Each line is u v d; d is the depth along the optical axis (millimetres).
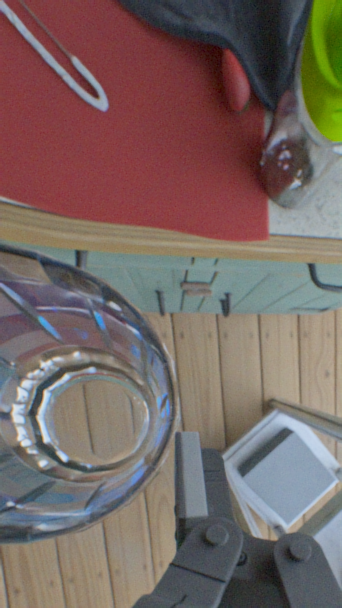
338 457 1527
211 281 745
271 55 382
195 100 384
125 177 377
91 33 362
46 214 367
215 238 410
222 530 85
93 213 375
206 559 81
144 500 1336
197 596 74
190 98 383
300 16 398
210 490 103
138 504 1331
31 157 359
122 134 372
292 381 1408
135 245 395
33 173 360
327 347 1421
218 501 101
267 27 380
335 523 571
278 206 423
